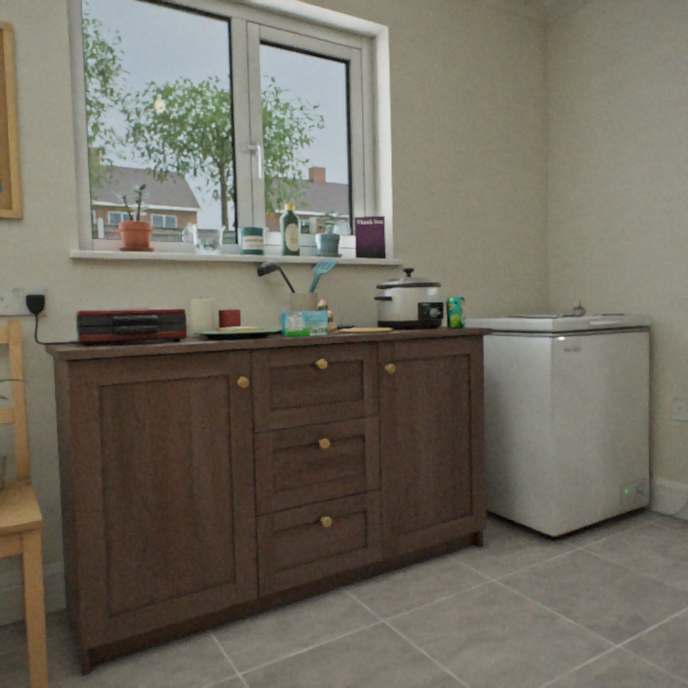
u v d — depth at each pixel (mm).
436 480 1998
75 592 1478
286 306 2144
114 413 1442
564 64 2756
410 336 1886
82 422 1397
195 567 1562
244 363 1609
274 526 1673
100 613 1432
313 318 1770
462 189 2578
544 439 2136
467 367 2058
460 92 2555
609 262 2604
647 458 2416
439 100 2494
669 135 2348
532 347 2163
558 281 2844
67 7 1838
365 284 2324
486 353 2369
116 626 1452
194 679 1408
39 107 1705
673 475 2401
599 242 2642
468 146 2589
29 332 1709
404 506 1929
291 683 1384
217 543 1592
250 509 1632
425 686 1360
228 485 1604
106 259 1800
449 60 2517
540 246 2856
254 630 1617
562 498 2138
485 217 2656
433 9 2462
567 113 2754
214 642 1564
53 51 1720
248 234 2051
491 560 2022
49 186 1725
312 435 1729
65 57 1737
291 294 2023
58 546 1767
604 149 2598
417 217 2451
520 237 2780
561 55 2767
